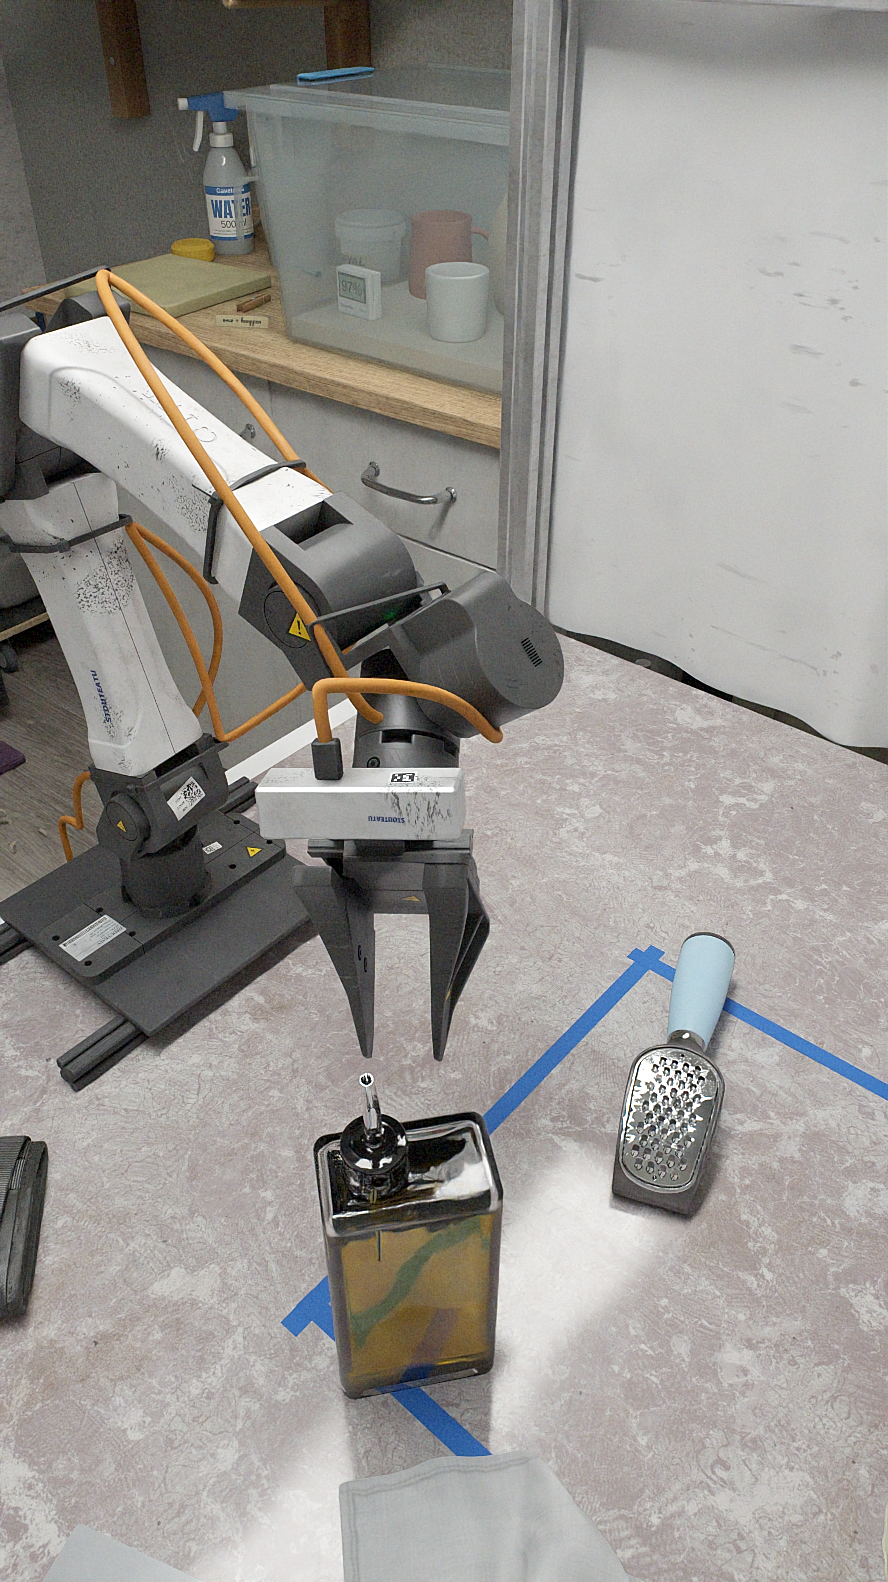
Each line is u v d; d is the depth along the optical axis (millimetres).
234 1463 611
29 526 713
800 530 1061
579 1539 554
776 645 1138
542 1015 856
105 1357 656
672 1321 672
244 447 628
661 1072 759
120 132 2158
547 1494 578
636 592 1233
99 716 790
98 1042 814
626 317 1081
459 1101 795
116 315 575
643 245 1036
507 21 1582
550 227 1049
